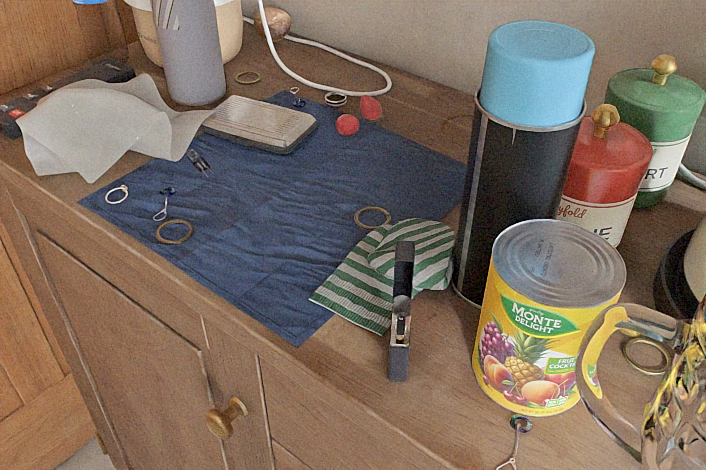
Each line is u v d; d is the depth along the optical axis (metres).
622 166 0.448
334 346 0.454
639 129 0.527
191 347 0.602
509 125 0.380
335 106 0.710
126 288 0.624
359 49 0.820
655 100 0.517
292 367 0.450
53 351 1.144
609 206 0.467
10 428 1.129
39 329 1.091
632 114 0.523
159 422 0.810
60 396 1.191
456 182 0.603
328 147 0.649
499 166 0.401
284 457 0.584
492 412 0.412
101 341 0.790
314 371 0.437
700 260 0.441
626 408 0.414
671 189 0.596
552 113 0.373
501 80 0.372
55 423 1.209
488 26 0.687
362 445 0.470
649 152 0.462
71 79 0.725
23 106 0.678
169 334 0.620
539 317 0.355
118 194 0.589
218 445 0.701
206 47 0.681
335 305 0.479
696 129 0.604
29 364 1.104
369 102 0.670
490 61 0.376
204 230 0.549
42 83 0.759
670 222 0.559
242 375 0.548
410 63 0.779
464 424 0.405
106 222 0.560
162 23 0.660
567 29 0.387
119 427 0.973
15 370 1.086
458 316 0.475
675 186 0.600
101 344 0.797
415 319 0.473
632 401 0.418
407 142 0.656
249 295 0.490
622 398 0.420
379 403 0.417
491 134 0.393
